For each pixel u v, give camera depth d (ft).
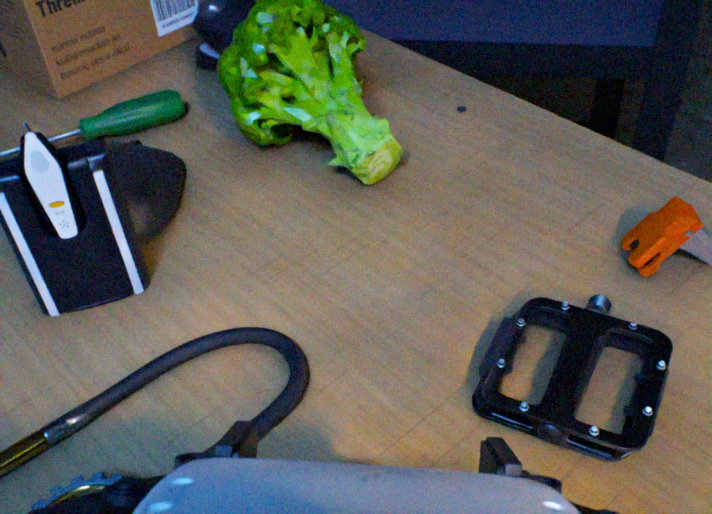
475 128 2.380
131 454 1.572
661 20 3.651
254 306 1.865
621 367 1.664
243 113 2.154
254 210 2.142
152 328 1.830
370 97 2.552
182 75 2.736
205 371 1.723
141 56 2.819
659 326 1.744
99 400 1.633
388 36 4.074
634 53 3.790
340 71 2.145
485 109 2.457
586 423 1.480
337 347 1.753
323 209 2.127
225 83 2.132
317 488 0.538
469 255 1.955
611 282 1.855
